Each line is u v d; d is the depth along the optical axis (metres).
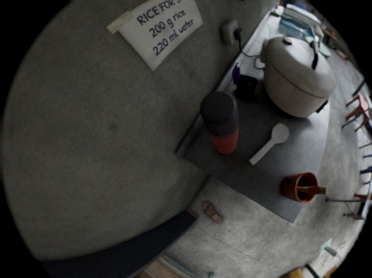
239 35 0.282
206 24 0.232
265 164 0.402
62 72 0.086
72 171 0.166
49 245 0.104
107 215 0.297
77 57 0.092
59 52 0.063
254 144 0.428
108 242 0.349
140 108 0.245
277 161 0.389
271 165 0.394
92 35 0.088
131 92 0.207
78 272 0.146
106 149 0.220
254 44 0.517
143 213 0.489
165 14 0.143
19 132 0.051
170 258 1.003
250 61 0.501
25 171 0.071
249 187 0.403
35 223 0.080
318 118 0.349
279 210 0.347
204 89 0.410
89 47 0.098
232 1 0.214
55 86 0.087
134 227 0.480
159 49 0.193
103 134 0.200
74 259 0.183
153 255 0.473
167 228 0.782
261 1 0.321
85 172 0.193
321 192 0.153
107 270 0.246
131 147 0.277
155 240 0.597
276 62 0.248
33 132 0.078
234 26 0.271
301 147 0.364
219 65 0.402
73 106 0.128
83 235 0.226
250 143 0.434
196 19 0.197
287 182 0.320
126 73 0.176
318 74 0.173
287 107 0.344
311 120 0.362
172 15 0.154
